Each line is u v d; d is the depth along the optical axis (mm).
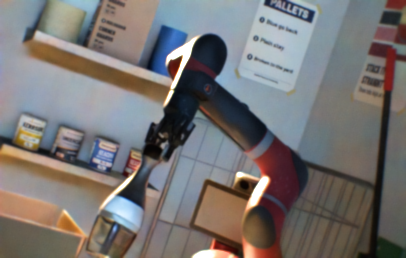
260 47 4162
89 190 3992
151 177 4080
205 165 4159
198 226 2750
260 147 2298
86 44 3746
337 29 4282
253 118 2297
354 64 4054
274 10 4159
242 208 2706
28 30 3722
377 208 3292
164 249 3995
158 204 3954
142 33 3734
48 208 2183
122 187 1970
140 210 1953
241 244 2696
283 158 2313
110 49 3709
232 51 4121
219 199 2734
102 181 3773
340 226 3667
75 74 3896
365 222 3523
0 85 3797
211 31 4074
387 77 3229
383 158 3268
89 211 4006
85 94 3924
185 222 4167
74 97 3909
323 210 3910
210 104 2261
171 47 3783
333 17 4266
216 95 2263
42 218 2179
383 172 3281
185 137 2013
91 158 3823
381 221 3490
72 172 3725
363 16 4114
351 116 3938
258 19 4139
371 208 3580
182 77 2083
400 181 3457
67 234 1935
